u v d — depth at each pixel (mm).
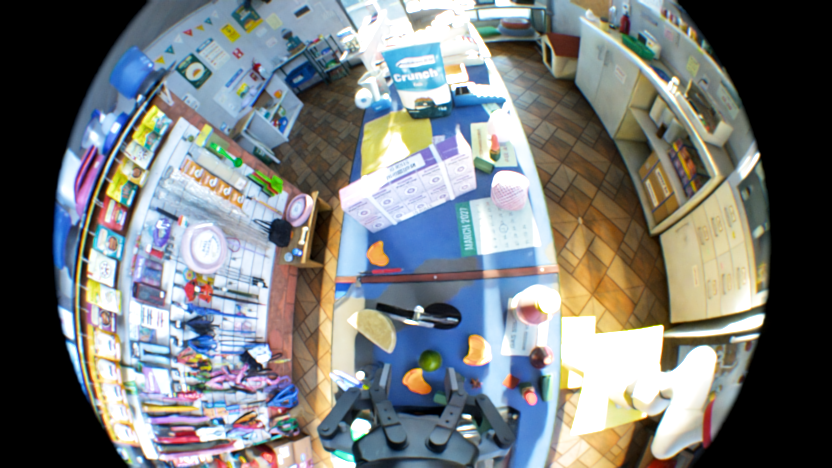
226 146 1104
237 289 1241
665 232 841
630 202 1136
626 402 305
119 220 352
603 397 401
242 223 1253
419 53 481
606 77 959
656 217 918
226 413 812
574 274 1184
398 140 732
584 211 1268
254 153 2471
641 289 954
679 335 520
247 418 914
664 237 856
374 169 720
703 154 296
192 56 1115
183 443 386
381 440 107
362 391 161
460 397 154
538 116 1611
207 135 936
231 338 1102
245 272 1316
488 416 129
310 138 2573
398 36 1120
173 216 755
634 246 1053
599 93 1164
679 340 490
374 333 516
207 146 956
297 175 2380
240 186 1206
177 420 437
